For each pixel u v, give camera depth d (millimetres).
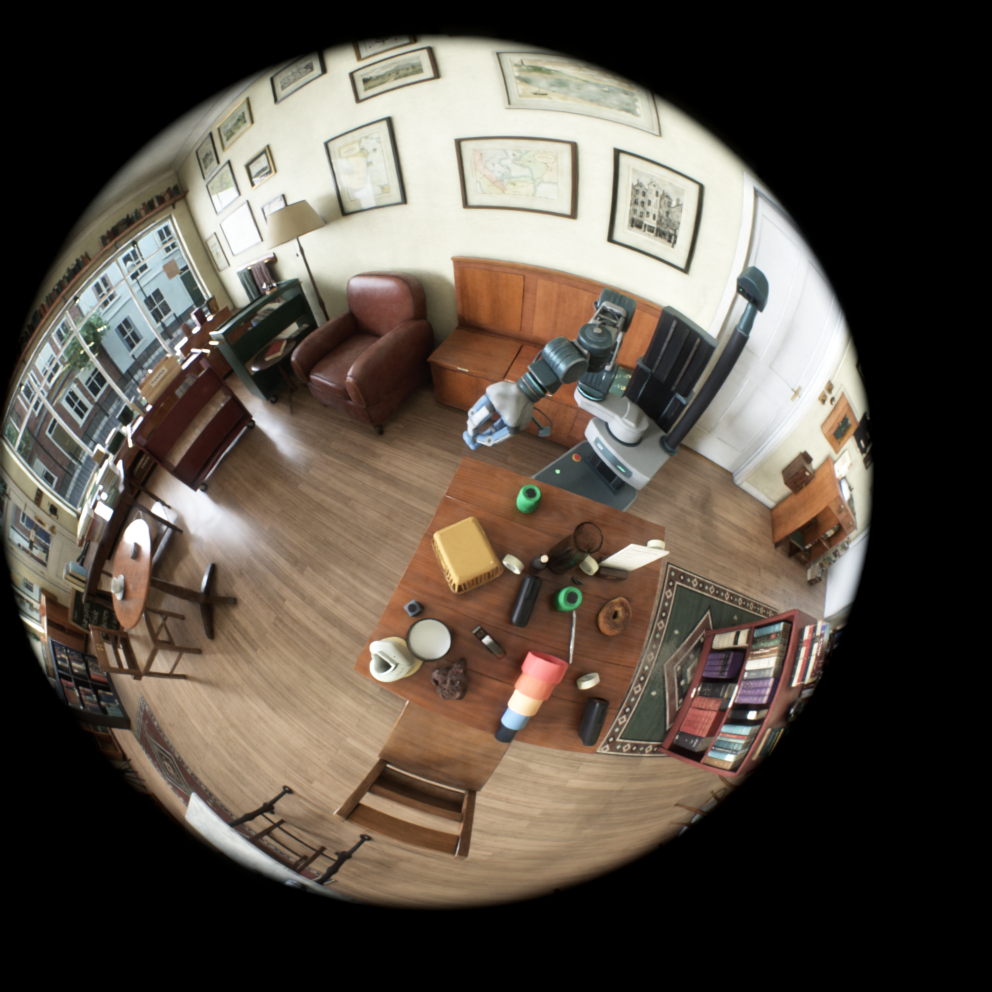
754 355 685
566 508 719
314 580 1419
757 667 311
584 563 601
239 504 1761
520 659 534
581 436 1495
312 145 723
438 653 471
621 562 535
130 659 660
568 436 1557
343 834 442
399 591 661
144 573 732
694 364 542
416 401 2045
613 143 317
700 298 722
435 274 1532
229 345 1605
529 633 565
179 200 957
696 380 571
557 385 463
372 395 1547
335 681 1105
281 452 1966
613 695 428
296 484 1785
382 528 1548
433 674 527
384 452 1829
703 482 1374
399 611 634
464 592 642
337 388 1600
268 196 1173
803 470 577
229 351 1695
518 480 785
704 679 662
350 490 1706
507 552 681
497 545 695
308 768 774
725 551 1085
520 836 401
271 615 1315
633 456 748
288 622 1291
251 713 954
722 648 680
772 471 931
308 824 456
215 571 1486
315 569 1454
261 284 2120
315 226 1237
